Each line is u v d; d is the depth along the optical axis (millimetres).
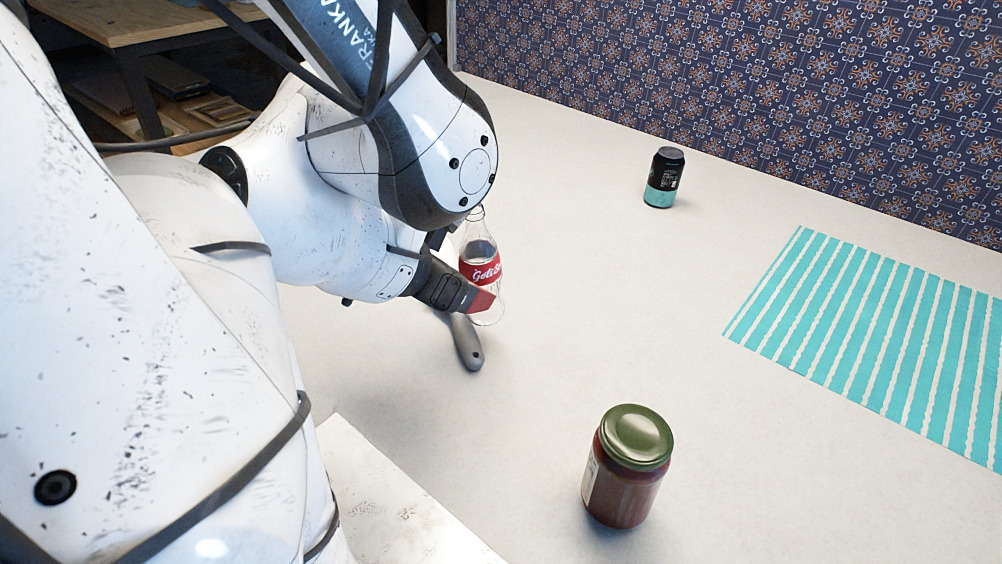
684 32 1113
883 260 909
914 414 658
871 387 687
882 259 911
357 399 642
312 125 369
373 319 748
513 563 504
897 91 931
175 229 221
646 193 1009
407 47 298
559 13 1274
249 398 175
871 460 606
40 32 3557
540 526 532
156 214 224
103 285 146
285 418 189
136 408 144
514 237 917
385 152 320
